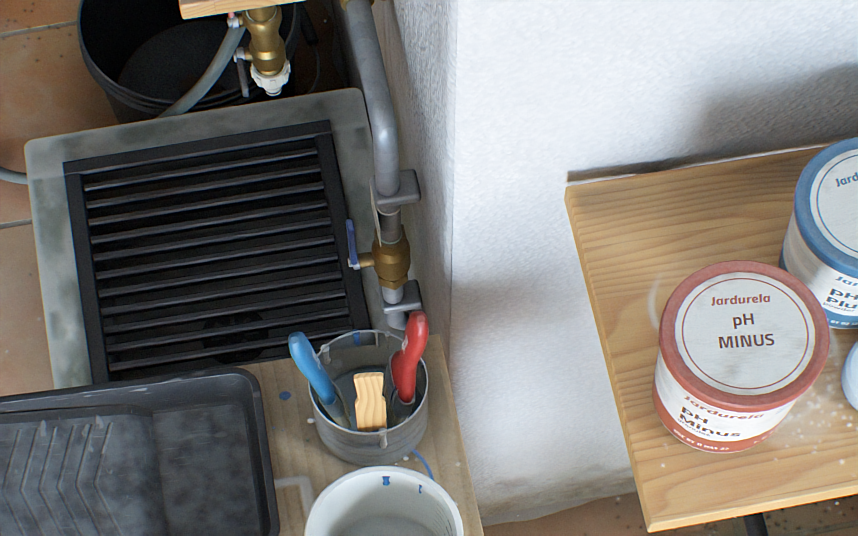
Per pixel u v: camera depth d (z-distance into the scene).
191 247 2.327
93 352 2.263
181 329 2.535
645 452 1.470
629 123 1.506
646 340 1.508
